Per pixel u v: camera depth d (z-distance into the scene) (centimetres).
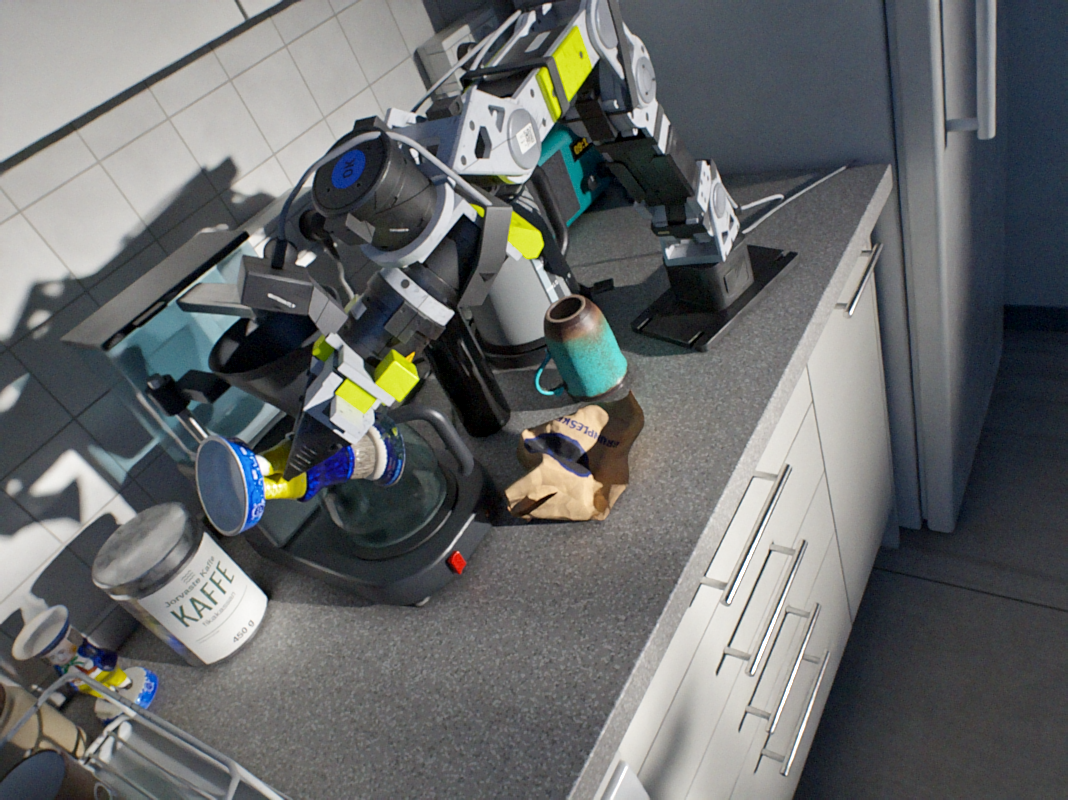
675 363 94.8
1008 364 195.8
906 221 120.3
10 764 71.0
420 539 79.9
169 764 74.9
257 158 98.6
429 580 77.9
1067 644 141.3
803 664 119.9
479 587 78.7
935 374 135.7
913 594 159.0
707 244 96.1
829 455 117.9
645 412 90.0
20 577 82.2
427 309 52.3
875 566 166.8
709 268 94.0
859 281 107.3
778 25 108.6
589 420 85.2
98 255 84.8
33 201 79.1
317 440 50.4
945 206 116.0
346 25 106.9
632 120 71.8
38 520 83.0
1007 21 143.0
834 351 113.8
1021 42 159.2
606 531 78.4
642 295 108.7
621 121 72.0
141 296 74.9
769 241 107.8
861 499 136.8
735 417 84.2
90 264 84.2
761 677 104.6
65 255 82.1
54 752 64.4
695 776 90.0
